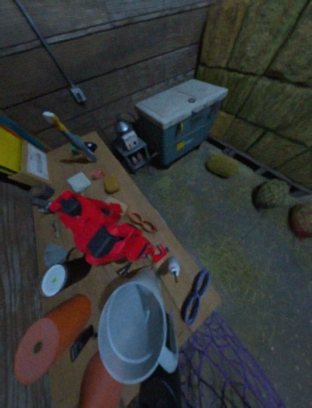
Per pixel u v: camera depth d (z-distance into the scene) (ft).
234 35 2.907
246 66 3.079
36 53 2.133
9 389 0.678
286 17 2.201
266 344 2.442
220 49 3.301
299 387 2.131
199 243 3.578
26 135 2.353
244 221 3.759
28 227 1.397
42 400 0.747
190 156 5.495
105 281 1.082
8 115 2.485
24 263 1.138
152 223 1.283
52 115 1.172
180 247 1.159
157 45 3.111
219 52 3.360
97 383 0.714
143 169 5.392
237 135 4.425
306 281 2.870
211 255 3.383
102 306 0.992
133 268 1.112
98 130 3.913
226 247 3.444
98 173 1.628
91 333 0.893
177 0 2.681
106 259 0.407
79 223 0.486
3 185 1.456
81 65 2.579
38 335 0.715
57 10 1.938
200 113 3.407
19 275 1.049
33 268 1.177
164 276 1.053
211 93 3.274
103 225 0.436
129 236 0.482
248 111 3.663
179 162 5.375
